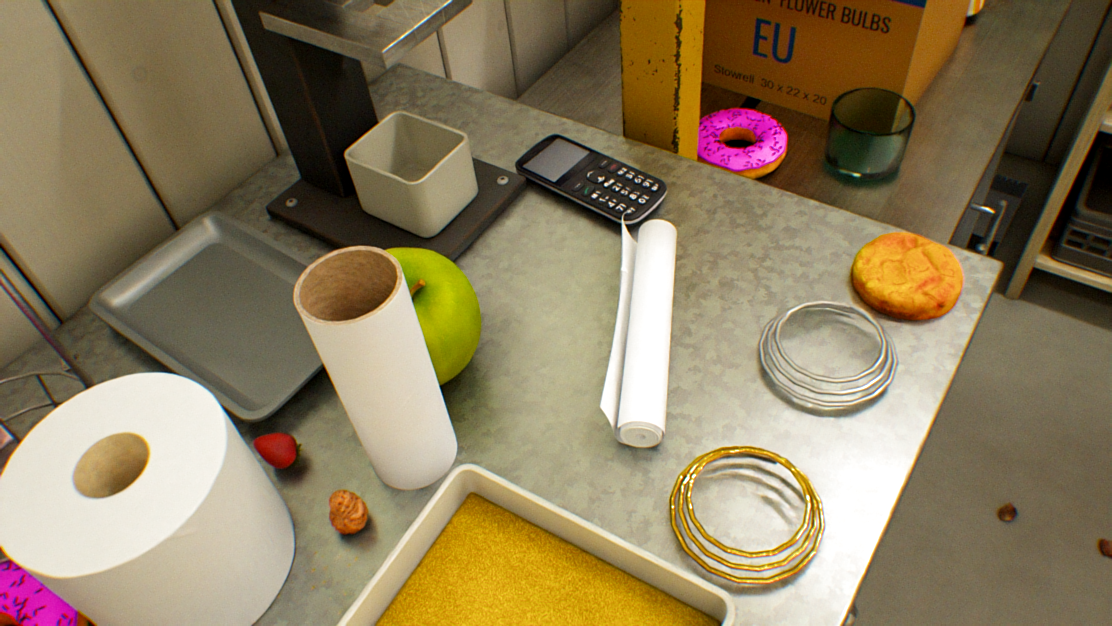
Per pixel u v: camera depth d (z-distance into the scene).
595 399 0.567
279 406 0.566
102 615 0.425
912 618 1.321
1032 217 1.876
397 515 0.523
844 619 0.456
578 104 1.032
